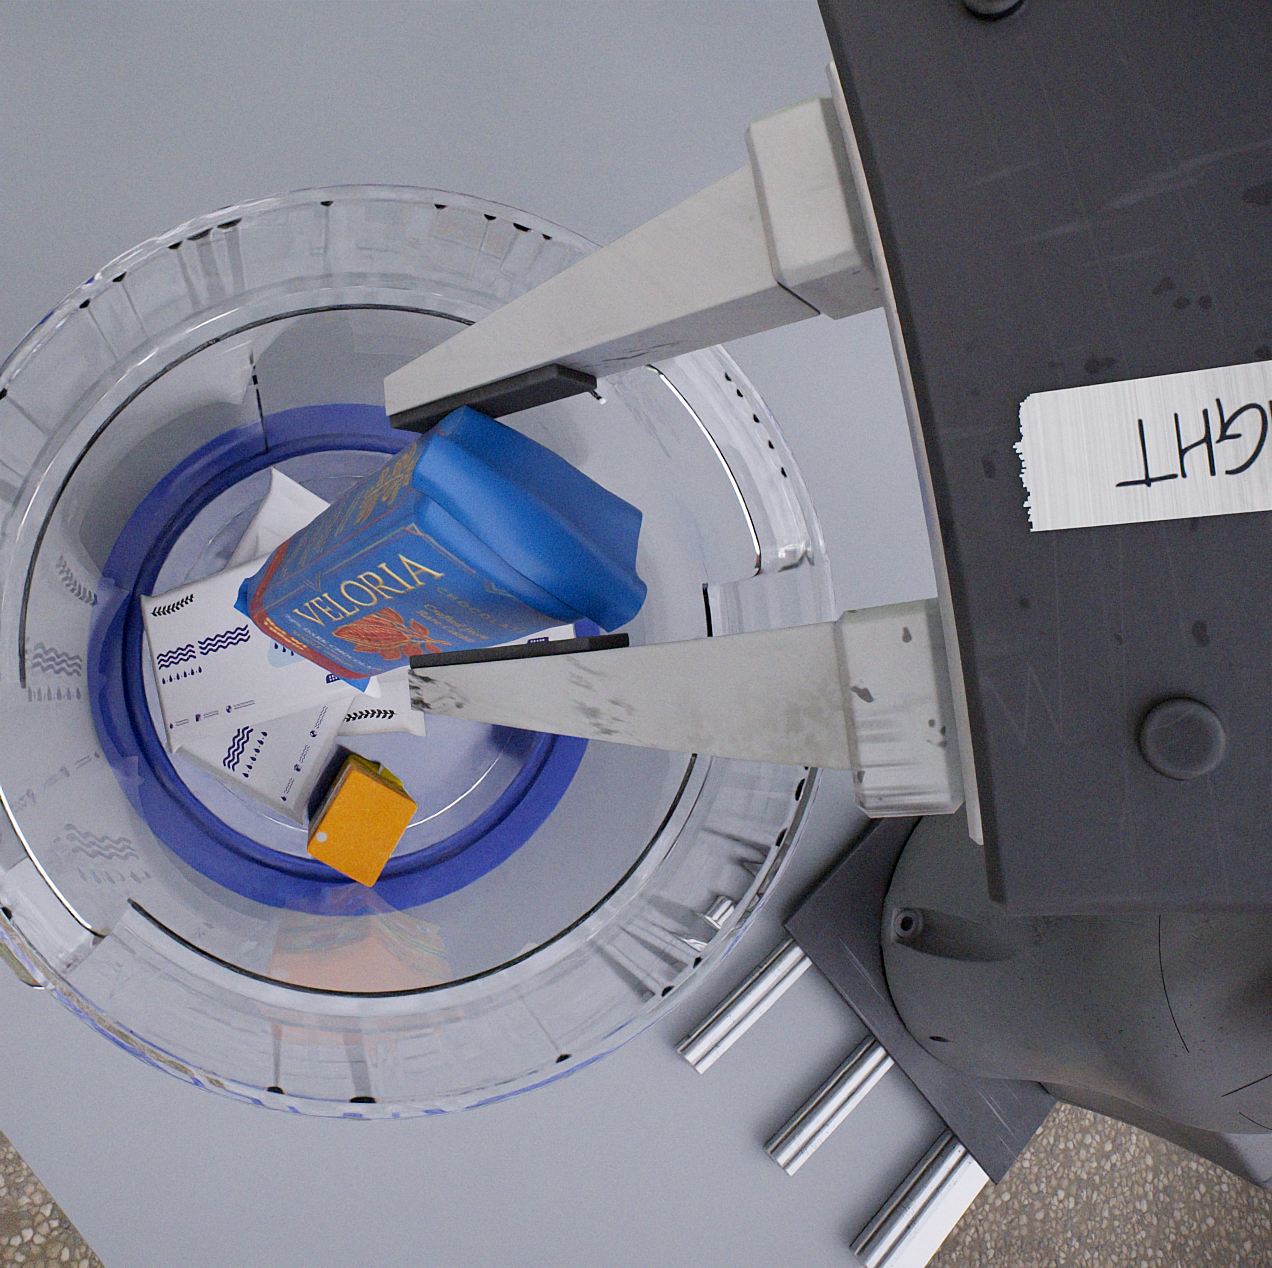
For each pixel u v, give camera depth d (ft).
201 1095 1.692
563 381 0.433
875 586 2.304
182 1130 1.664
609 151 2.467
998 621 0.228
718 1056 1.860
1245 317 0.199
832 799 2.137
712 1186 1.837
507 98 2.445
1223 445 0.199
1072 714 0.213
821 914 1.972
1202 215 0.207
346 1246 1.662
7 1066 1.627
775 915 2.036
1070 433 0.222
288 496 1.784
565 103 2.479
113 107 2.210
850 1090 1.892
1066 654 0.217
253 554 1.744
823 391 2.415
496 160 2.388
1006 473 0.232
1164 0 0.216
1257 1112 1.349
